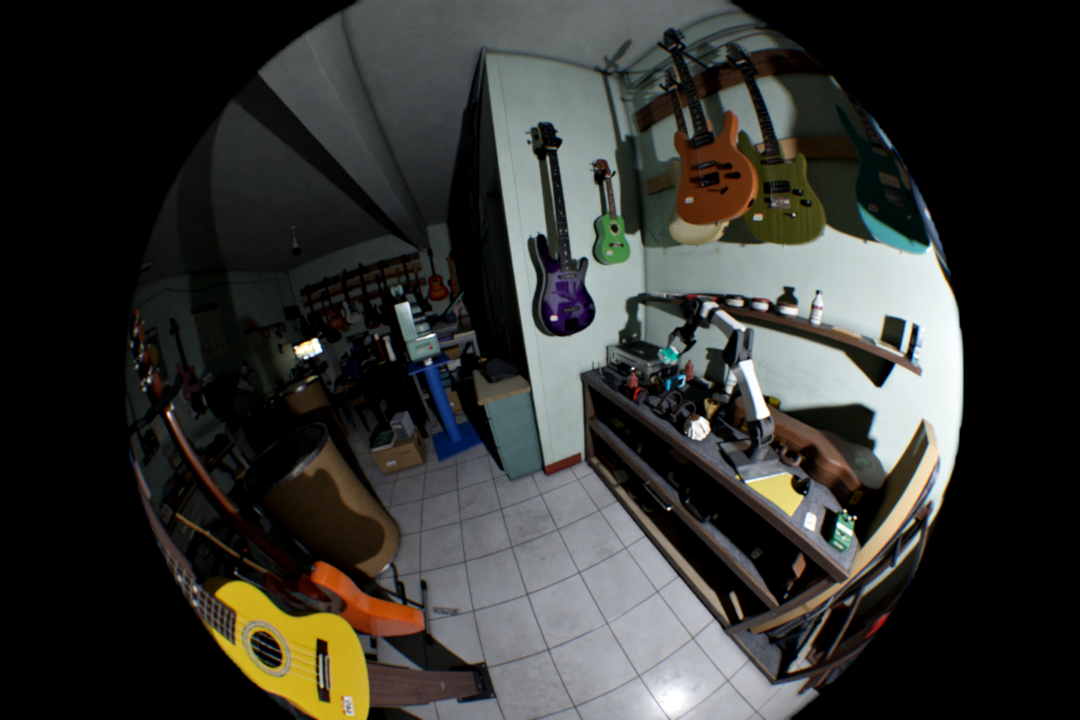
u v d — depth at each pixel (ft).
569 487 4.962
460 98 2.641
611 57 1.678
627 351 4.107
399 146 3.678
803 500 1.197
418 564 3.334
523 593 2.886
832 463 1.108
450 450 6.586
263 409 5.198
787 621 0.859
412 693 0.608
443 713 0.899
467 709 1.044
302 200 3.712
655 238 3.684
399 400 6.539
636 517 3.731
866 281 0.833
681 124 1.776
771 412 1.985
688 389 3.404
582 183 3.162
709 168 1.540
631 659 1.670
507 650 2.002
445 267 12.401
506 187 2.825
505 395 4.166
